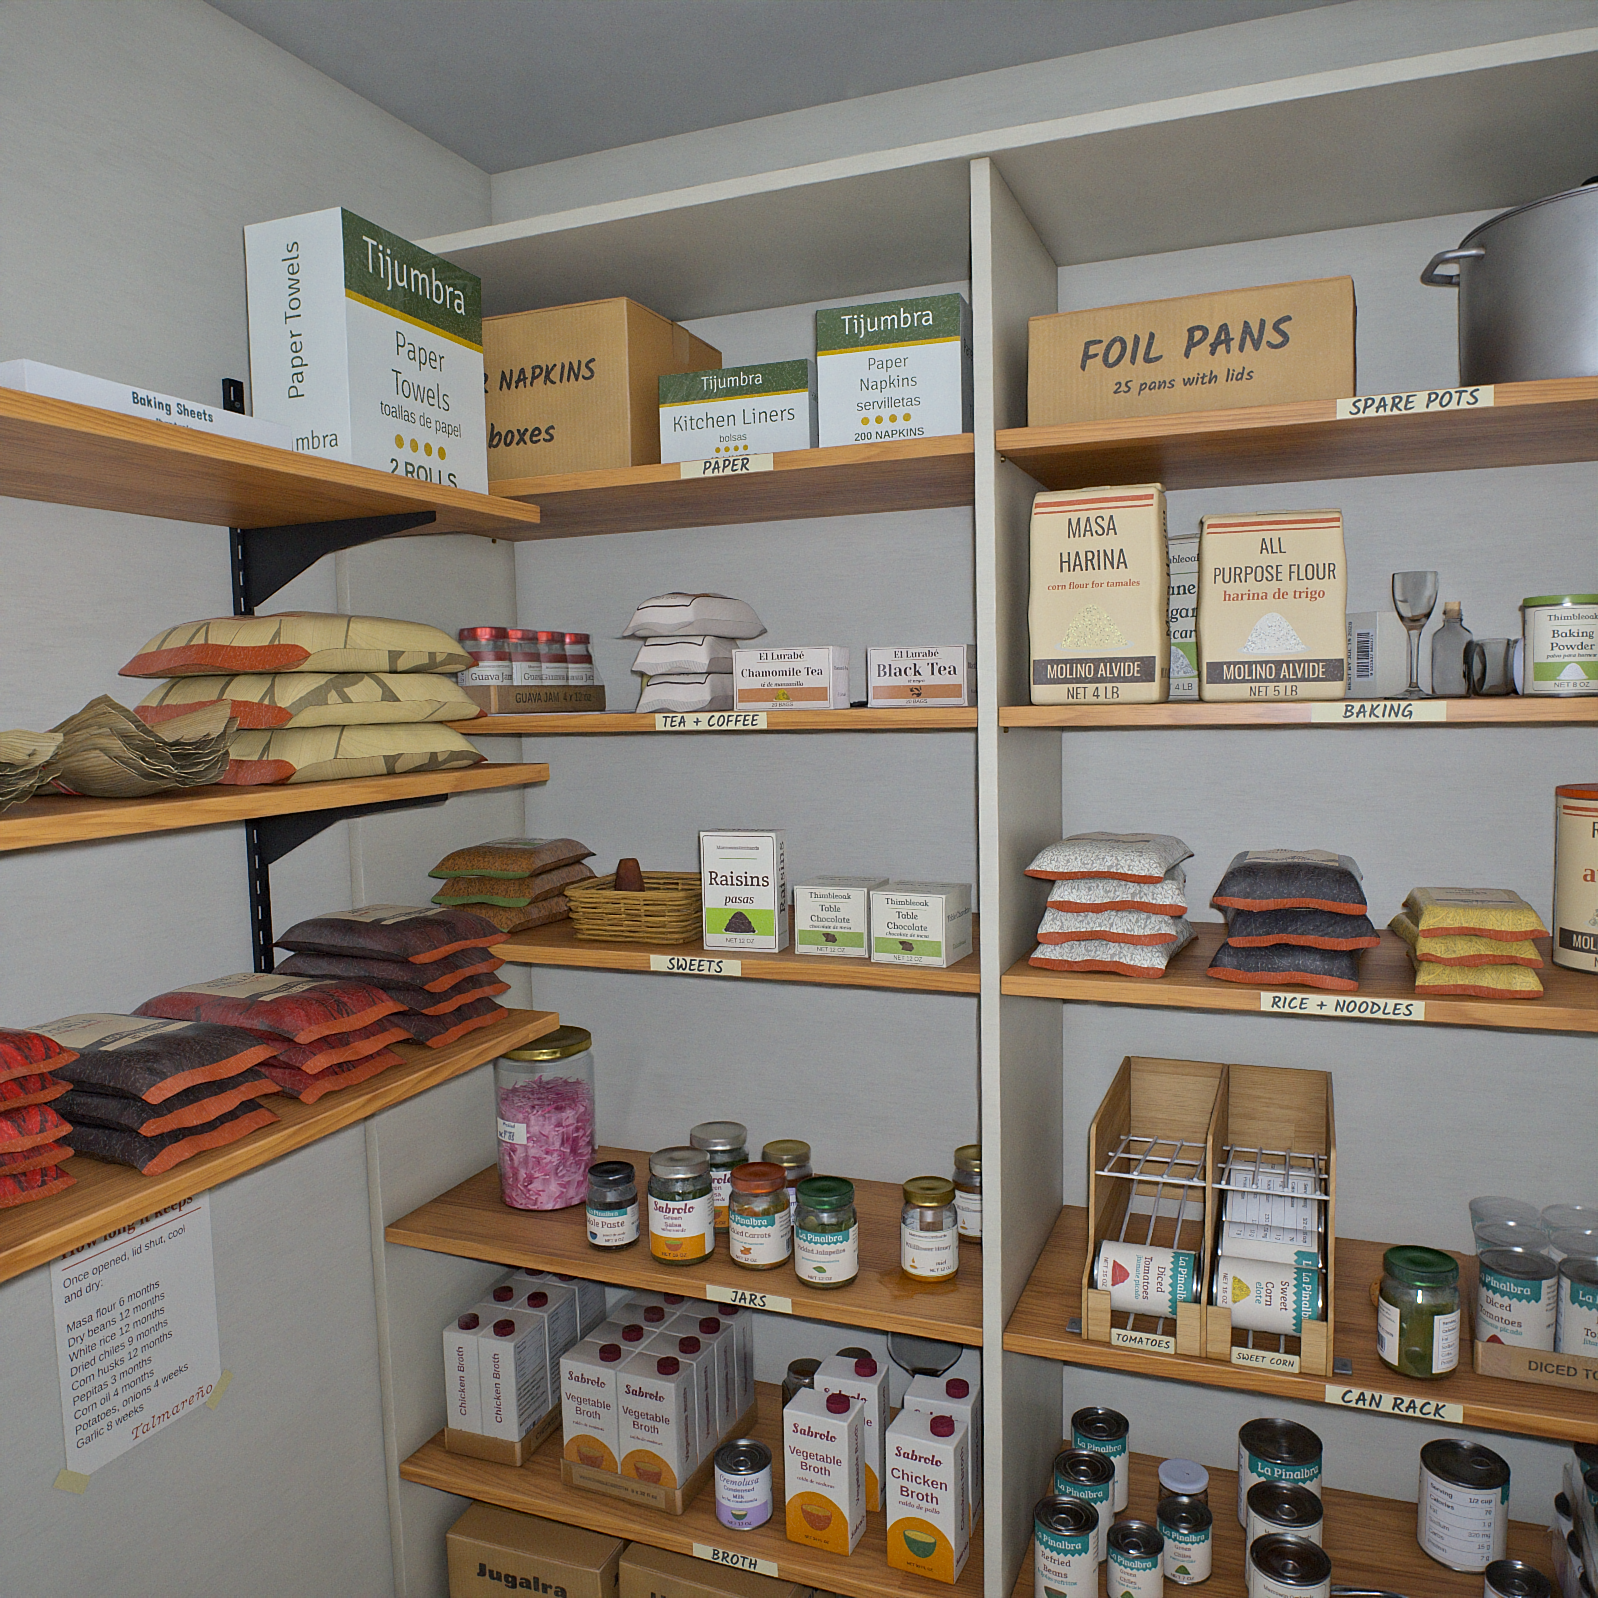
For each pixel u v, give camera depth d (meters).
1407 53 1.544
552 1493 1.757
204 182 1.511
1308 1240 1.441
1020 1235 1.553
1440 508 1.576
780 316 1.880
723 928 1.604
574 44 1.638
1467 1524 1.534
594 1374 1.743
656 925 1.651
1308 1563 1.412
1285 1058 1.702
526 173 2.020
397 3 1.525
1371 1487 1.705
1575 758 1.543
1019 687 1.511
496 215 2.047
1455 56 1.172
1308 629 1.345
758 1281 1.610
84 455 1.080
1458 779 1.595
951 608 1.821
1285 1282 1.374
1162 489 1.398
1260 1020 1.710
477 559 1.990
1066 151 1.346
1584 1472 1.466
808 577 1.899
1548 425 1.289
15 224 1.286
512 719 1.644
